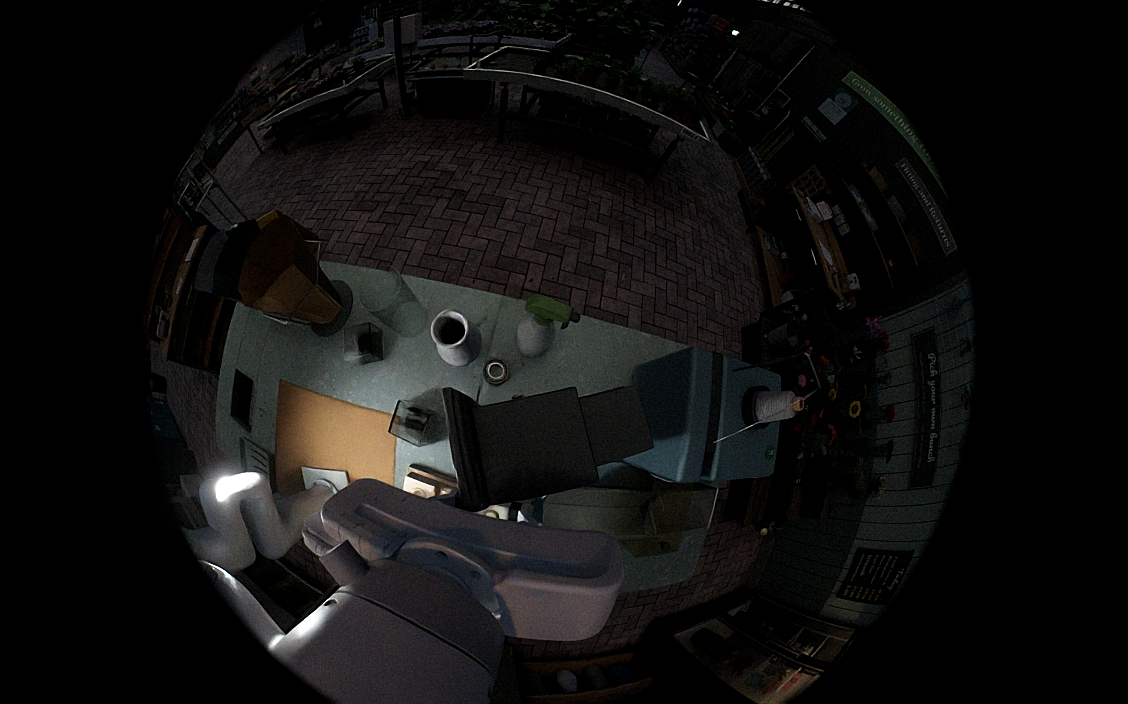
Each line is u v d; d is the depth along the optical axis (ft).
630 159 7.206
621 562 0.370
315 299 1.336
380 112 5.752
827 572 2.271
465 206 5.503
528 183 6.030
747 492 4.773
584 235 5.984
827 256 4.493
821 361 3.913
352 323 1.804
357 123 5.445
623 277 5.954
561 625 0.266
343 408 1.647
